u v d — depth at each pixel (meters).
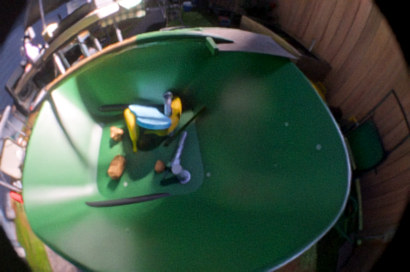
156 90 0.449
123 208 0.275
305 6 0.628
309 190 0.166
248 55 0.355
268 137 0.275
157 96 0.463
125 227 0.186
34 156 0.138
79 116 0.346
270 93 0.291
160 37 0.234
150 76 0.409
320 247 0.377
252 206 0.220
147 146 0.397
